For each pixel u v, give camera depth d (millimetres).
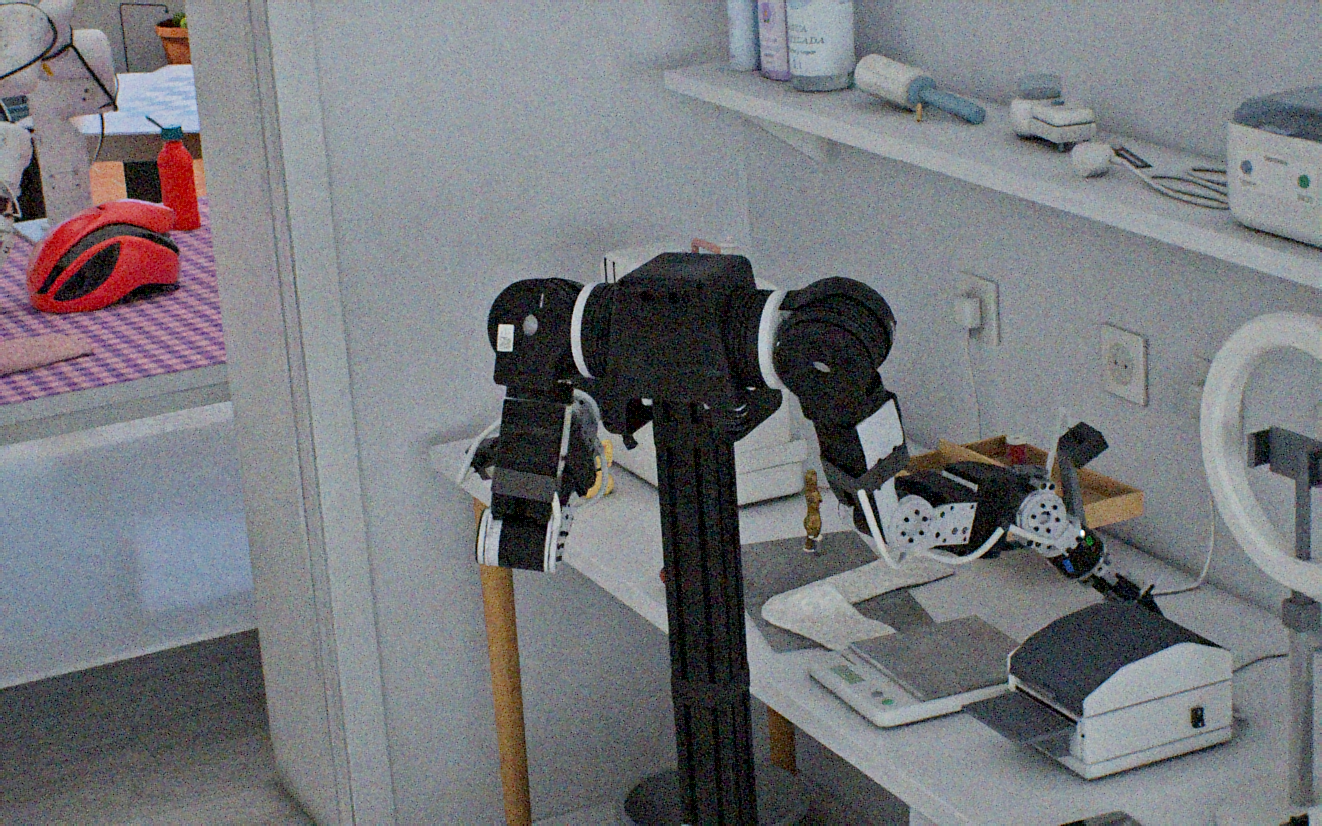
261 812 4458
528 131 3877
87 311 4861
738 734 2816
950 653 2892
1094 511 3120
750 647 3022
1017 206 3371
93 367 4497
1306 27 2800
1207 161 2950
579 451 2882
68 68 5312
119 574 4930
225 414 6678
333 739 4040
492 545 2750
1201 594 3085
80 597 4828
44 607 4791
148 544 5079
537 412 2740
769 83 3574
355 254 3809
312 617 4006
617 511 3494
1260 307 2959
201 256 5219
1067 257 3290
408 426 3905
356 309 3829
